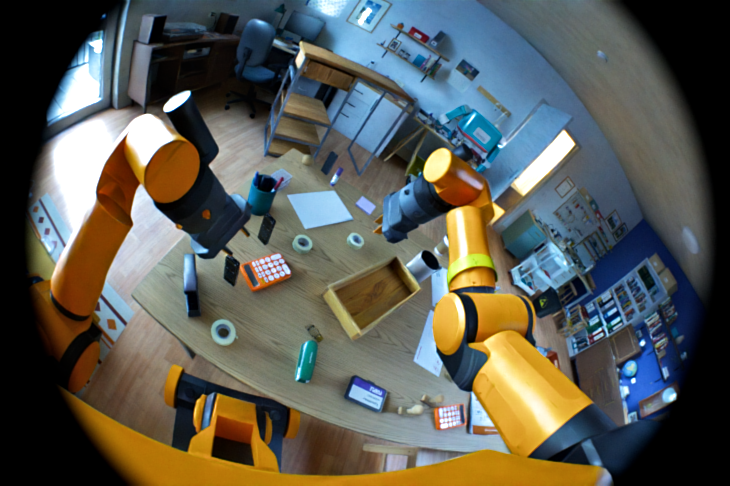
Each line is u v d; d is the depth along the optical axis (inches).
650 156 51.69
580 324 112.32
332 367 21.40
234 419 14.82
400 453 30.87
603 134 91.96
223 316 18.75
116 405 18.69
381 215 23.64
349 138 120.65
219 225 12.77
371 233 36.48
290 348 20.49
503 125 113.11
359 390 20.53
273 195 26.08
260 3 78.04
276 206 29.89
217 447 11.57
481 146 91.69
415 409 19.97
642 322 80.43
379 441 42.02
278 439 29.01
